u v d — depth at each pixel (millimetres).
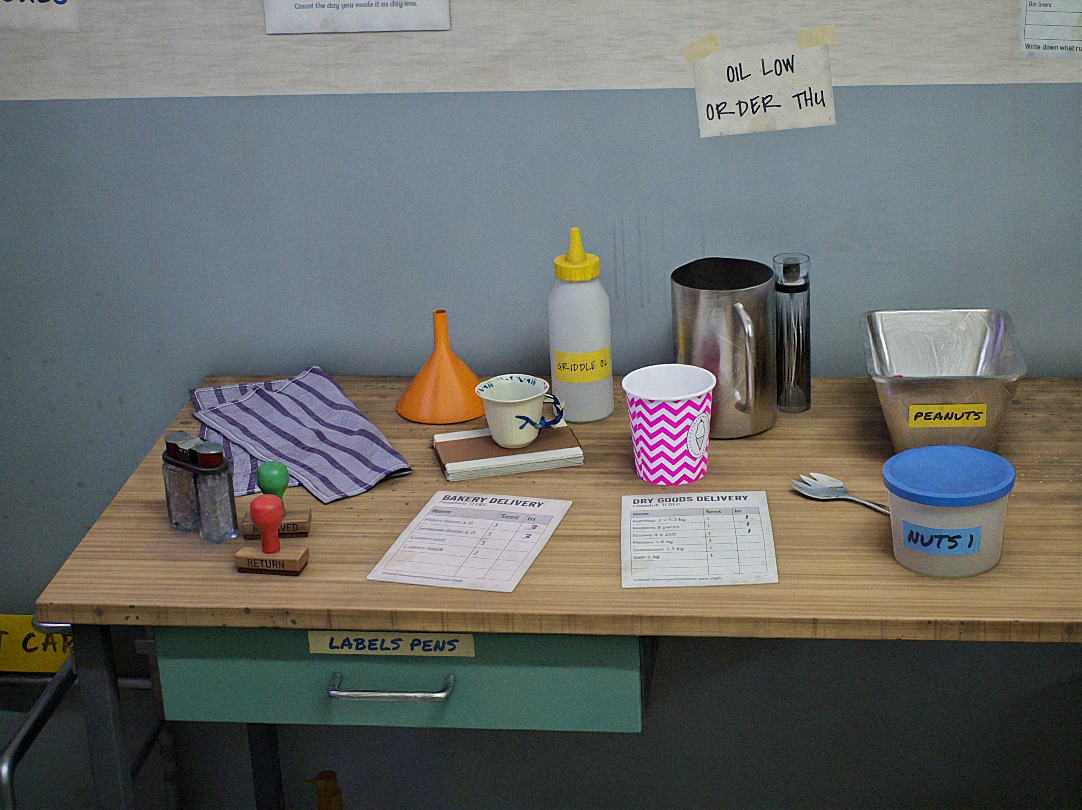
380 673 2094
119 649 2805
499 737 2777
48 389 2680
